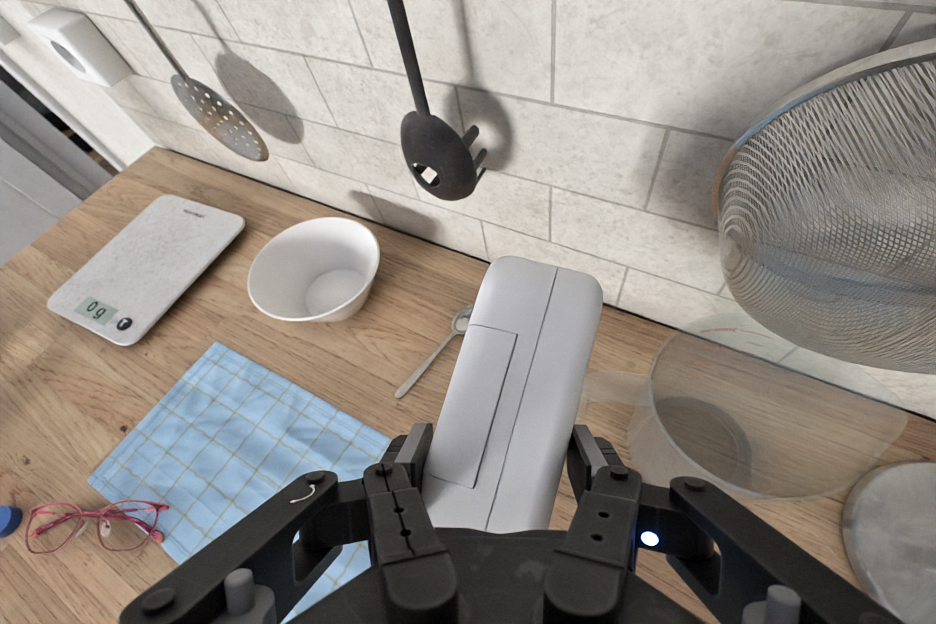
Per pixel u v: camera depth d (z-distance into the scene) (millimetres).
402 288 512
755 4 196
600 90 266
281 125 485
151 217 615
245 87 456
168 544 401
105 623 376
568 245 411
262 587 95
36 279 610
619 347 437
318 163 516
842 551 329
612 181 321
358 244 498
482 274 506
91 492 438
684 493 116
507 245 463
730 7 201
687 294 386
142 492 430
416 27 293
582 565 80
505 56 278
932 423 364
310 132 467
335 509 123
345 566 371
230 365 491
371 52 331
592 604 71
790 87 216
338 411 444
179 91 419
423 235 538
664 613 79
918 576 306
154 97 586
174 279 547
